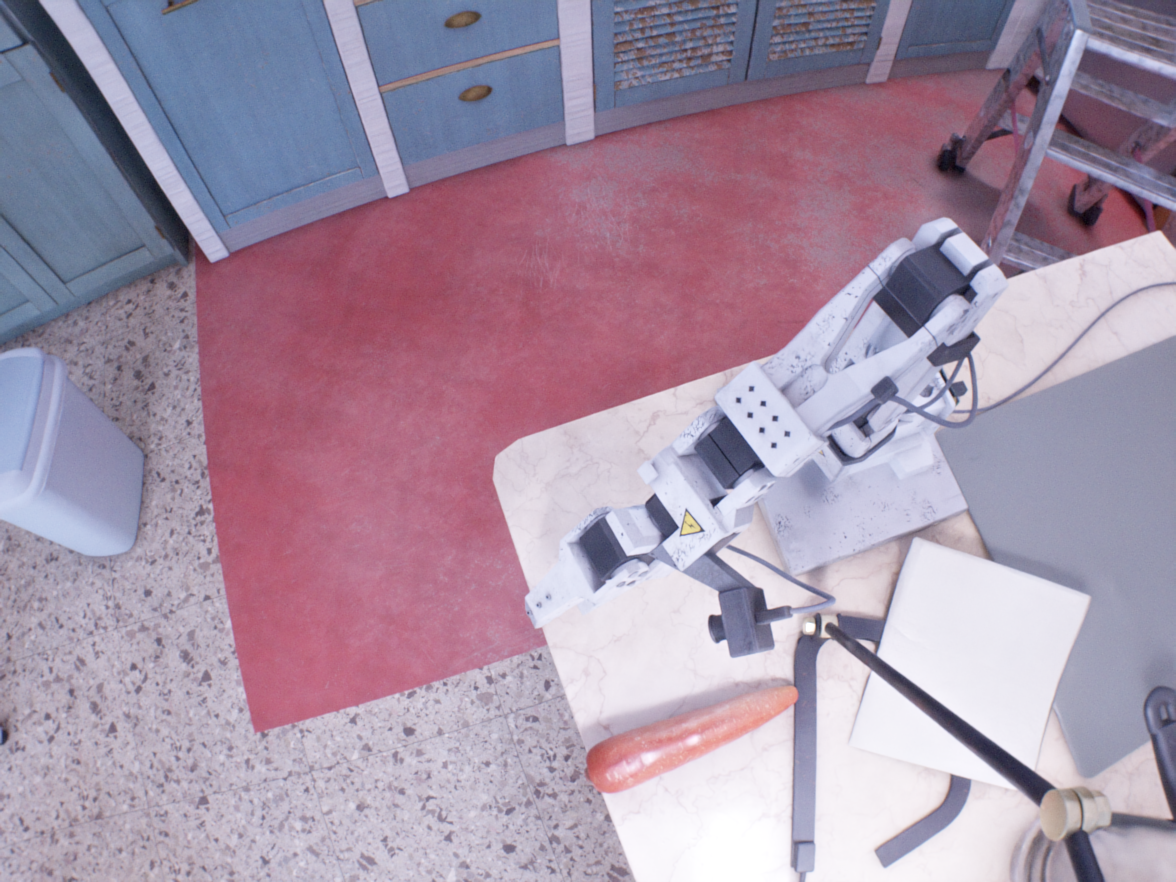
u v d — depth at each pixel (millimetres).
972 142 1680
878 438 458
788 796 472
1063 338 633
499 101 1683
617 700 506
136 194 1481
